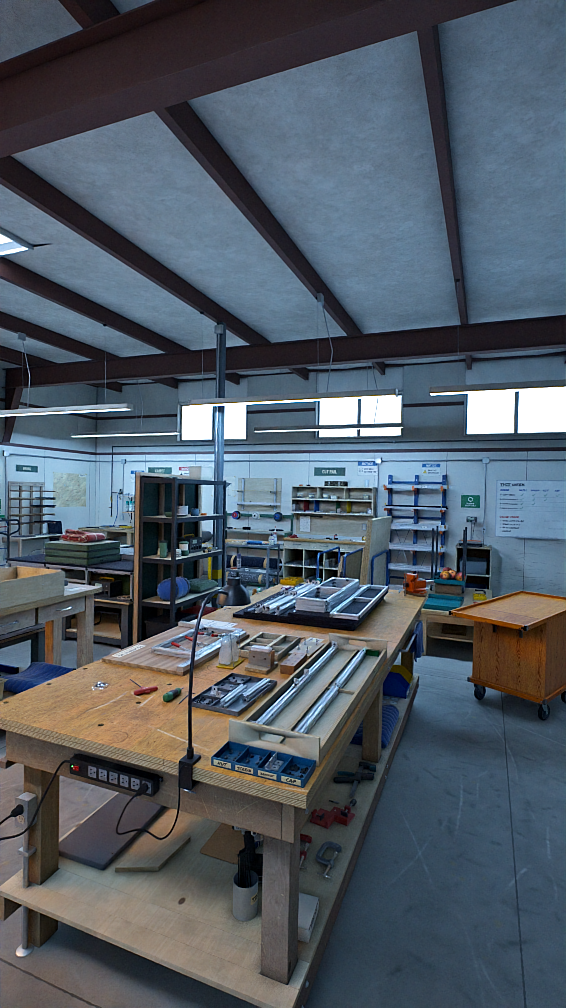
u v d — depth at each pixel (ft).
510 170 11.541
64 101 8.052
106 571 17.992
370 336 21.967
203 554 18.474
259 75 7.038
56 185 12.643
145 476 17.702
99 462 36.919
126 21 7.436
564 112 9.815
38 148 11.124
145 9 7.243
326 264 16.625
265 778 4.640
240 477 32.746
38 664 13.339
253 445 32.406
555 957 6.153
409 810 8.982
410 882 7.307
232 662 7.733
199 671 7.372
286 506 31.596
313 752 4.869
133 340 25.212
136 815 7.333
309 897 5.823
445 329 20.830
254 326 23.064
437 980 5.831
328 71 8.913
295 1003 4.792
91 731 5.477
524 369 26.694
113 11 7.894
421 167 11.550
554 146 10.685
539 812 8.999
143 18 7.383
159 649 7.932
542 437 26.348
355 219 13.659
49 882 6.149
